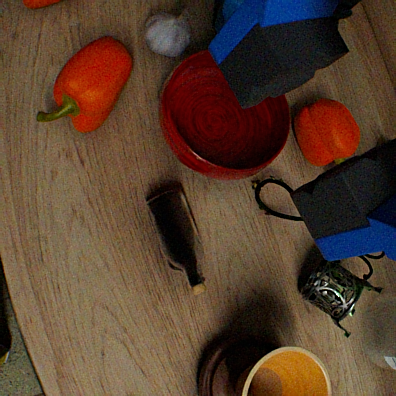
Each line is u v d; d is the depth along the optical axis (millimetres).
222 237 413
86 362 299
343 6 492
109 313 322
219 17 393
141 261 351
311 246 492
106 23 331
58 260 294
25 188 274
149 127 367
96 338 310
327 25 64
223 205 418
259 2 50
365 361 529
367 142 588
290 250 471
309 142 462
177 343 364
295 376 374
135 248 348
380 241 63
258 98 68
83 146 317
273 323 442
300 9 56
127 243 343
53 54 289
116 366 319
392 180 68
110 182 336
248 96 64
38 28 272
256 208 446
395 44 621
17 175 268
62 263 296
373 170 65
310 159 482
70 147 308
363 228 64
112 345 320
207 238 402
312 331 477
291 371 373
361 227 64
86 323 306
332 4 61
